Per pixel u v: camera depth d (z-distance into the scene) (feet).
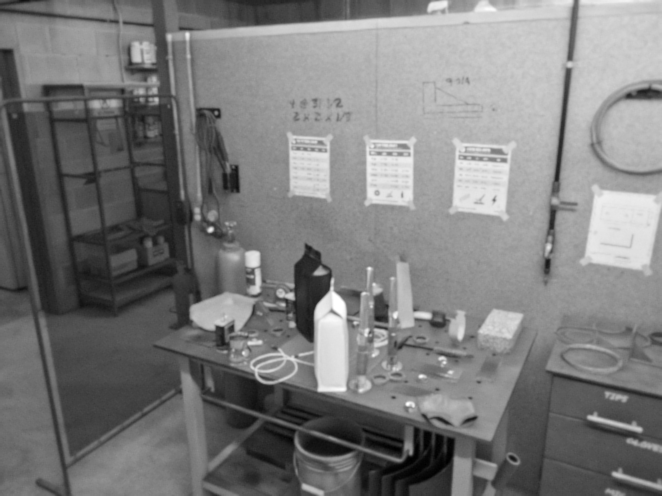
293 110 8.364
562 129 6.553
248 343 6.428
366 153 7.973
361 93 7.764
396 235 8.092
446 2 7.541
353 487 6.460
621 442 5.732
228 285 8.986
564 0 15.488
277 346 6.358
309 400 9.776
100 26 14.651
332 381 5.455
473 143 7.203
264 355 6.203
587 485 6.037
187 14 17.341
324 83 7.997
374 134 7.835
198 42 8.870
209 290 10.241
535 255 7.204
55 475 8.685
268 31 8.202
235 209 9.425
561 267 7.086
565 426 5.978
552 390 5.941
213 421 10.021
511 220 7.232
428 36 7.115
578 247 6.922
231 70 8.709
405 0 17.584
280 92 8.389
